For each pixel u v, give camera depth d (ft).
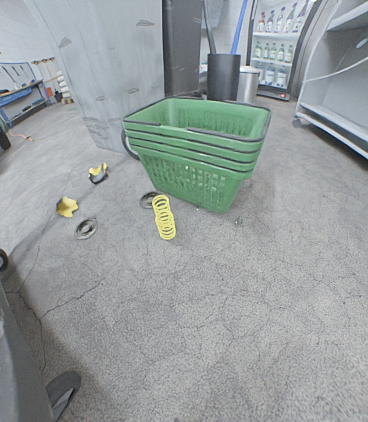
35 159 3.571
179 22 2.083
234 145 1.027
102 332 1.135
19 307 1.216
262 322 1.098
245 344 1.011
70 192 2.397
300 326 1.013
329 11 3.539
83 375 0.879
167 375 0.913
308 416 0.662
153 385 0.862
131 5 1.307
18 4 8.015
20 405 0.448
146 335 1.120
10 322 0.680
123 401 0.773
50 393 0.602
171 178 1.856
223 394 0.783
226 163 1.167
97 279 1.452
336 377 0.740
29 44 8.793
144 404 0.763
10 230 1.967
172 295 1.320
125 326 1.169
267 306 1.173
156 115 1.855
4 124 9.080
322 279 1.225
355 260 1.254
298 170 2.295
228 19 4.804
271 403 0.705
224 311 1.196
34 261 1.603
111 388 0.831
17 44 8.367
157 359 0.997
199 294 1.307
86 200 2.226
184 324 1.160
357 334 0.859
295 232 1.597
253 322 1.110
